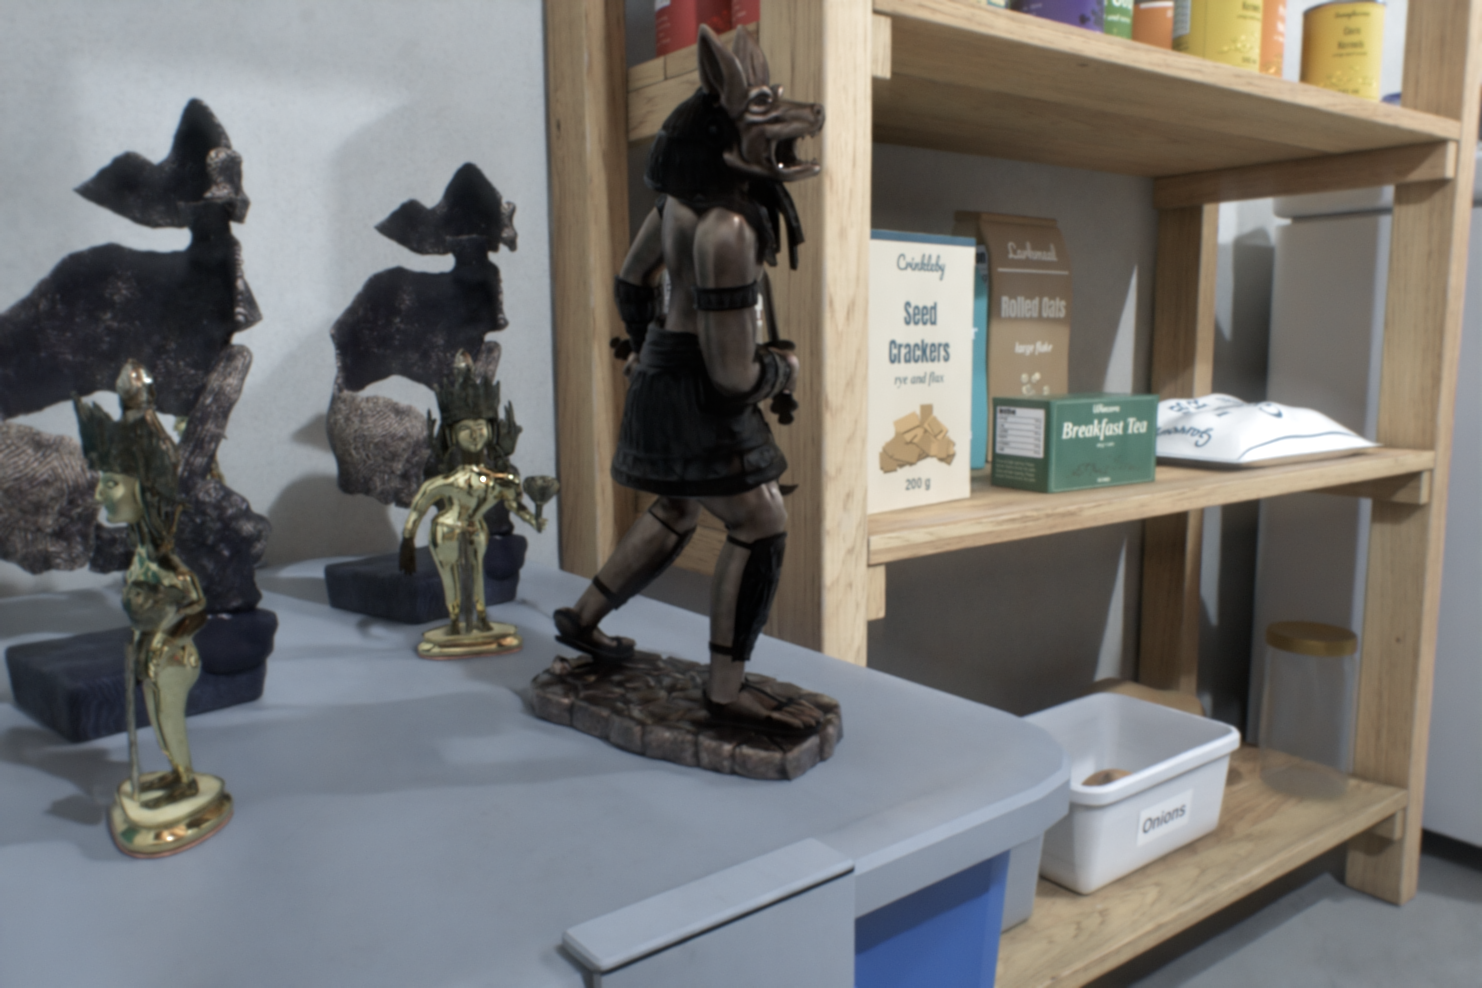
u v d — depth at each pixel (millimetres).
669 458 425
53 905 333
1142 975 1146
